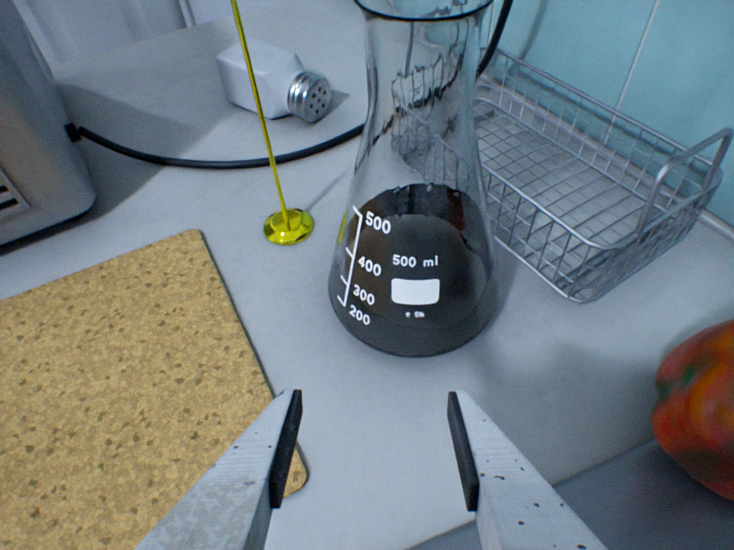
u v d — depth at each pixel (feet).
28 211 1.082
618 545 0.674
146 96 1.579
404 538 0.723
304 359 0.927
